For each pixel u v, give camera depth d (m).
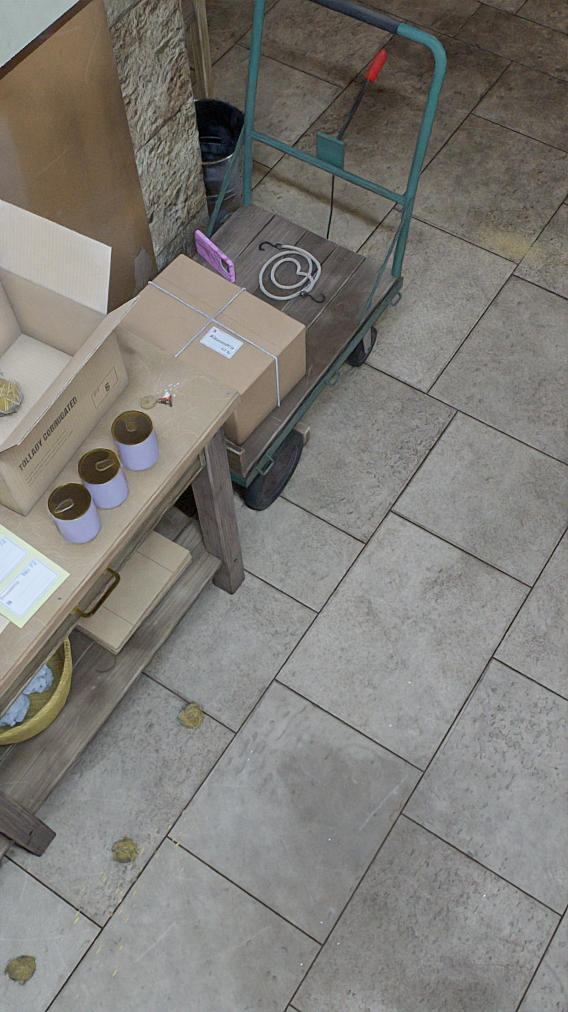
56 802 2.365
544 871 2.269
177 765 2.402
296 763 2.398
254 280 2.701
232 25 3.732
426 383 2.928
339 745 2.417
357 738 2.425
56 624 1.685
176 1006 2.151
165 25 2.235
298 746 2.418
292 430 2.617
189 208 2.719
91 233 2.379
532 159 3.363
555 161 3.357
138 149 2.378
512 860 2.282
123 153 2.332
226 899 2.253
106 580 1.850
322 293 2.664
